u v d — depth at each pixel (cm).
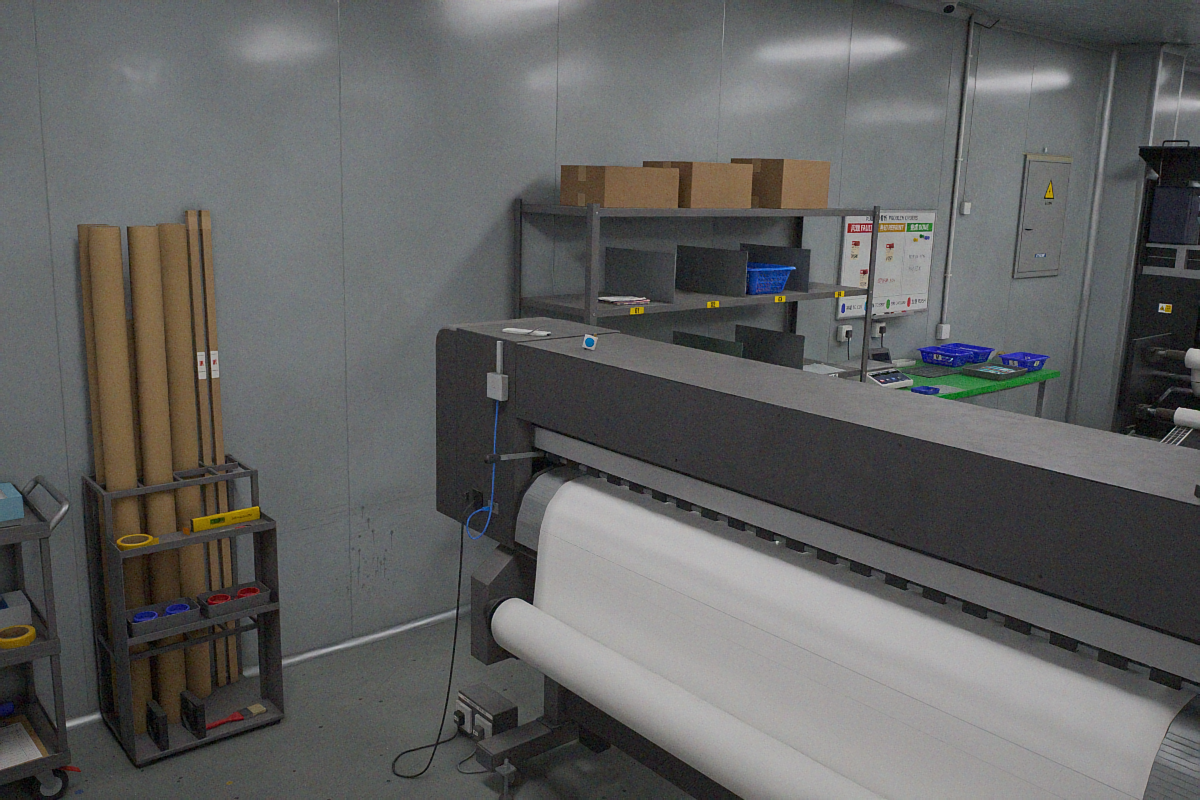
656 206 415.7
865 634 205.7
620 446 253.4
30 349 314.4
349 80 365.7
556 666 256.2
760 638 223.5
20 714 320.9
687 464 236.0
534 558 287.5
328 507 390.2
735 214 433.7
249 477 367.7
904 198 595.7
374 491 402.0
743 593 228.9
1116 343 749.8
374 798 307.7
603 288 459.6
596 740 312.4
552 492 285.1
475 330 299.8
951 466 184.1
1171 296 722.0
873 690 201.8
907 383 539.3
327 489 388.6
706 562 239.5
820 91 531.4
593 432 260.9
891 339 612.1
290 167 357.4
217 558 356.3
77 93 310.4
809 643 213.9
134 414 325.7
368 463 398.1
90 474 332.3
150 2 319.0
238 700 355.0
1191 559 154.6
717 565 237.2
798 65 517.0
